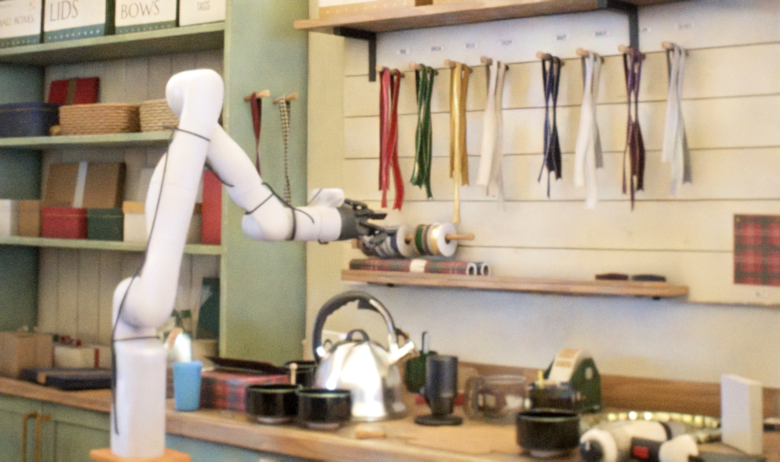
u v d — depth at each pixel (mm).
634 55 2863
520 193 3088
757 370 2677
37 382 3608
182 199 2488
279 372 2896
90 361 3837
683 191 2818
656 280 2738
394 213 3323
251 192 2620
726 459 2220
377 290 3354
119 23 3743
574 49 3041
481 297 3146
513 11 3051
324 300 3465
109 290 4010
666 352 2816
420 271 3130
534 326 3041
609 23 2989
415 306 3270
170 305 2446
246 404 2646
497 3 2983
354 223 2769
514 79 3138
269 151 3448
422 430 2556
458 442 2424
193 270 3780
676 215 2821
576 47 3038
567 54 3051
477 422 2666
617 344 2896
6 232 4015
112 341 2450
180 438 2755
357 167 3421
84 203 4067
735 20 2788
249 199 2620
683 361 2788
